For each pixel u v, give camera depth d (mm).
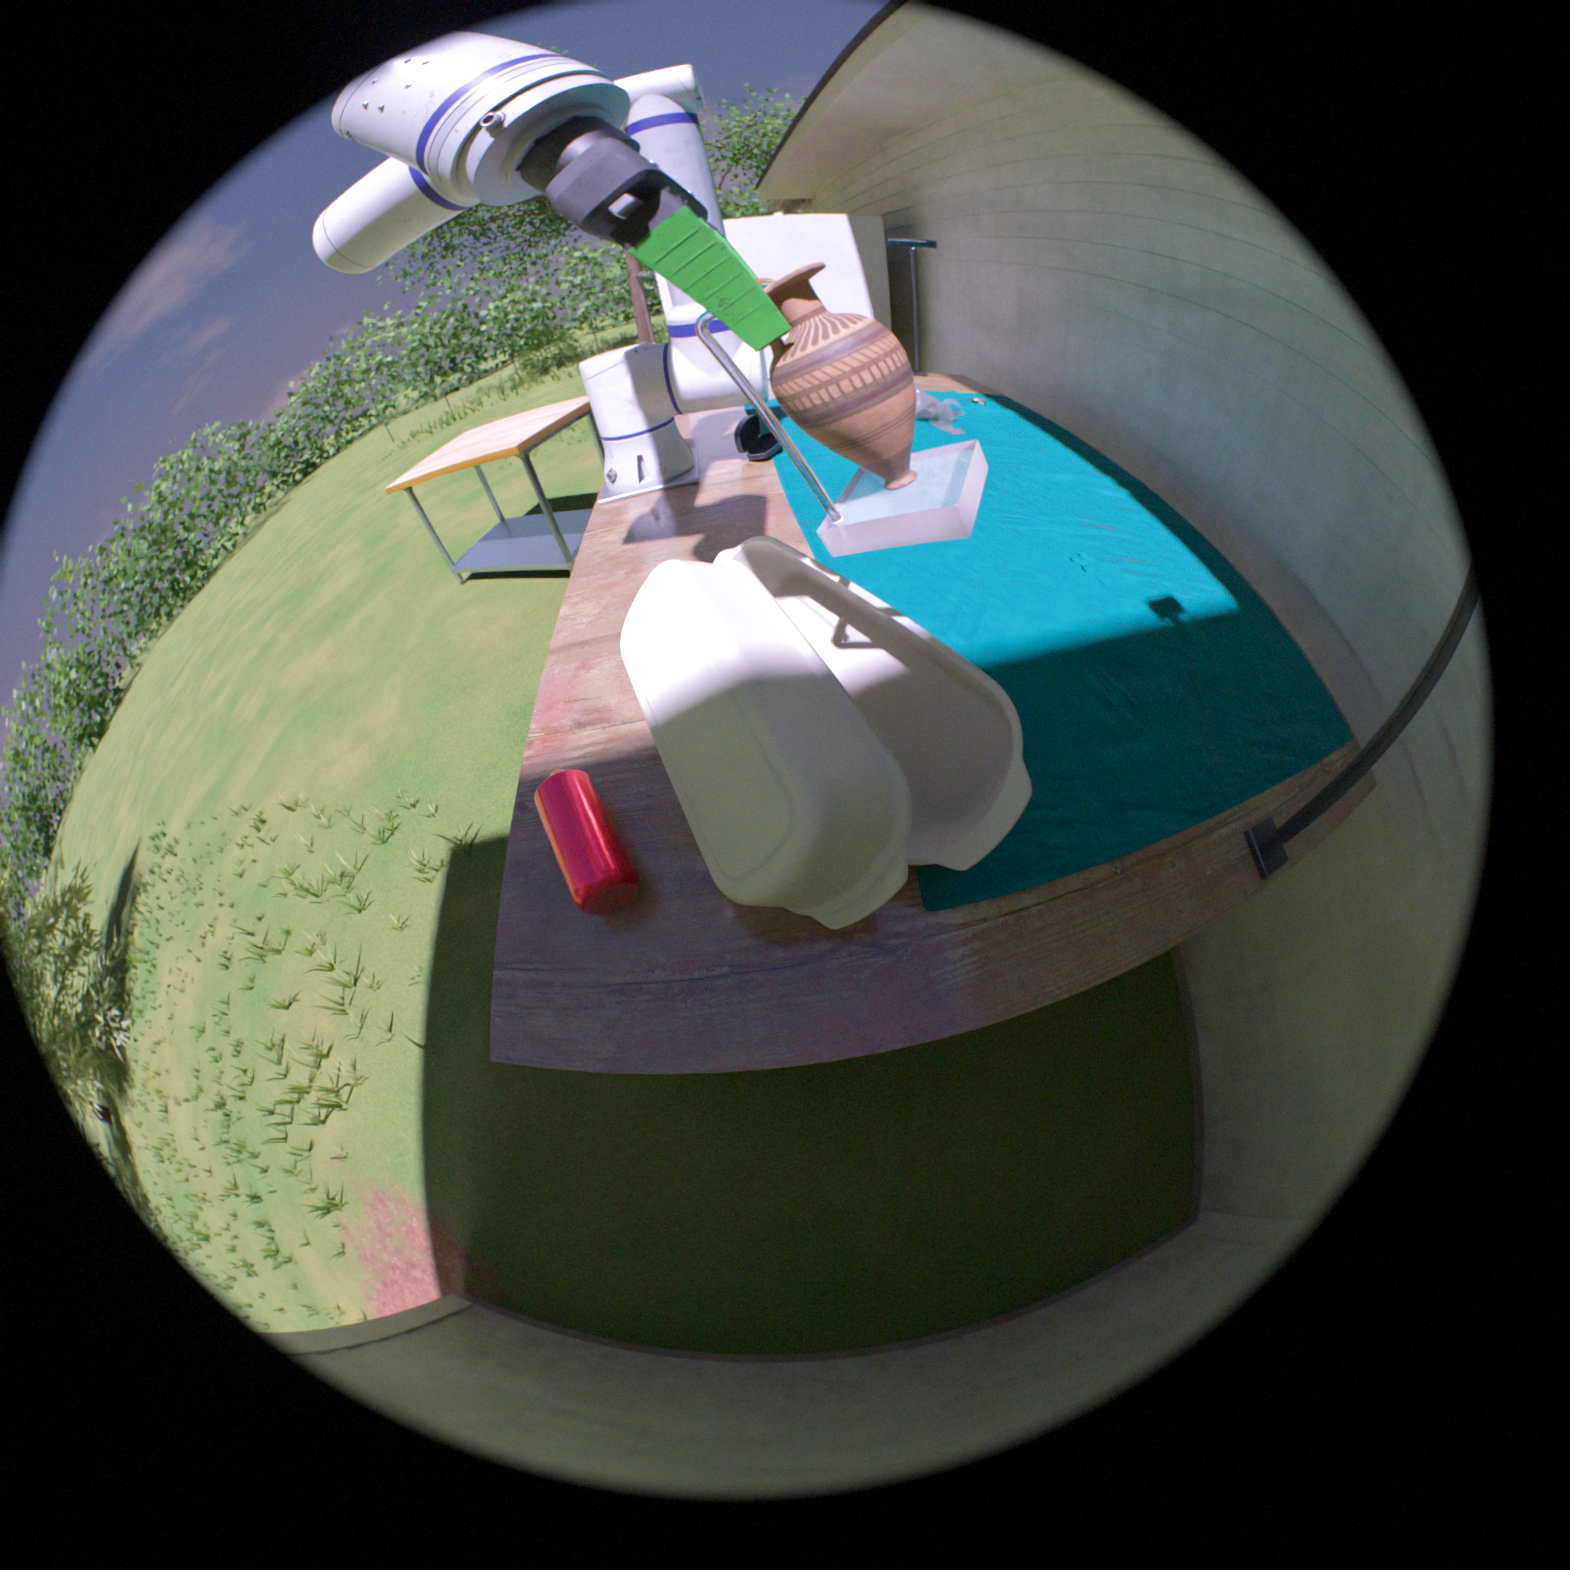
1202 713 374
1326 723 299
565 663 575
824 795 256
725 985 329
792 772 266
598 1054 306
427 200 113
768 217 1219
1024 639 481
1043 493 687
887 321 1675
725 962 340
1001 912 321
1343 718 288
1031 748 399
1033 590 528
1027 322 963
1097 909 300
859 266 1427
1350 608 262
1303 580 378
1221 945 669
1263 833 266
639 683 404
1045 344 936
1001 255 848
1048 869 331
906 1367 273
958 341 1444
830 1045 290
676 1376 322
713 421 1110
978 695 338
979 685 294
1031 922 310
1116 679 426
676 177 332
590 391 703
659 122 228
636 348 645
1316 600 357
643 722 495
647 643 397
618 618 611
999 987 288
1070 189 353
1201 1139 469
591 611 633
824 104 543
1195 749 353
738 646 323
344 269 139
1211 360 377
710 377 665
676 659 361
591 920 375
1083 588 520
